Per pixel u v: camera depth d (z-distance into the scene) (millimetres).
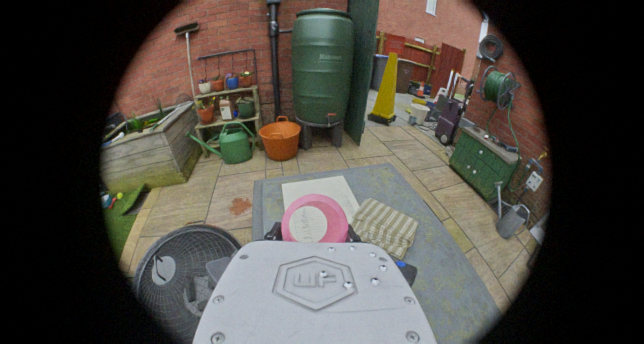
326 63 1214
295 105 1565
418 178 1529
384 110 2395
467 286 296
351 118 1926
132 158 984
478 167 1318
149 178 1152
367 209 468
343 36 1115
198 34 1148
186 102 1373
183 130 1303
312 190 540
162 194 1180
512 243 914
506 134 1201
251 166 1551
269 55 1525
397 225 421
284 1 1202
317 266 87
